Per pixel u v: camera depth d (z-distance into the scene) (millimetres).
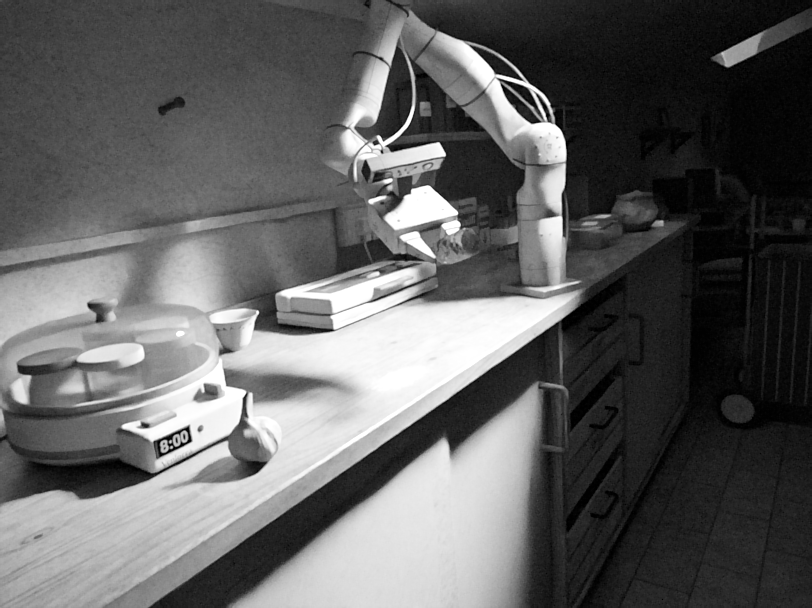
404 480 848
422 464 884
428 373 894
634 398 1865
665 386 2340
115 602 469
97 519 577
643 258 1722
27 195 921
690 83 4532
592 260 1640
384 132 1636
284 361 1003
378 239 1644
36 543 545
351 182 1019
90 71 986
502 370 1140
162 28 1086
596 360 1526
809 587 1622
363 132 1564
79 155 981
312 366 967
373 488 790
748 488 2101
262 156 1295
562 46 2396
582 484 1493
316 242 1448
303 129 1389
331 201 1458
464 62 1165
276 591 657
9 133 895
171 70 1106
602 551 1706
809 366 2347
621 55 2899
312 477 646
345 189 1521
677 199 3617
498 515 1166
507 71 2206
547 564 1406
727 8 2794
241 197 1257
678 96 4529
